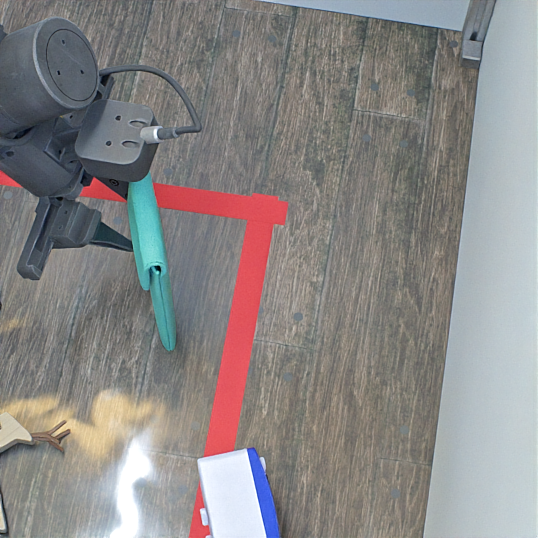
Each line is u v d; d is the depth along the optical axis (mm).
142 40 1192
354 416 1051
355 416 1051
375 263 1106
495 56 1050
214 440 1041
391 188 1135
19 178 910
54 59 822
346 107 1168
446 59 1191
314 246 1111
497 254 832
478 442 774
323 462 1035
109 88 976
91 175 930
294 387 1060
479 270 924
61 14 1203
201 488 992
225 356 1070
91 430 1042
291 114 1163
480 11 1145
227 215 1121
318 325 1082
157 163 1141
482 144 1048
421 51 1193
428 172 1143
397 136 1157
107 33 1195
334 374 1065
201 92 1171
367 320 1085
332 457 1037
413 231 1119
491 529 662
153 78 1176
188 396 1055
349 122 1161
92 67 853
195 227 1117
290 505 1020
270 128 1157
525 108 803
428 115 1166
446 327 1084
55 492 1021
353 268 1104
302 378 1063
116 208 1122
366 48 1193
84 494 1021
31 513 1013
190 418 1048
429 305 1092
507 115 898
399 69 1185
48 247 925
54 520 1011
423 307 1091
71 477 1026
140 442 1039
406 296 1094
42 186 915
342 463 1035
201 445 1039
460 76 1183
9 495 1019
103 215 1120
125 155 857
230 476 937
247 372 1065
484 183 985
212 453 1036
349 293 1095
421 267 1105
